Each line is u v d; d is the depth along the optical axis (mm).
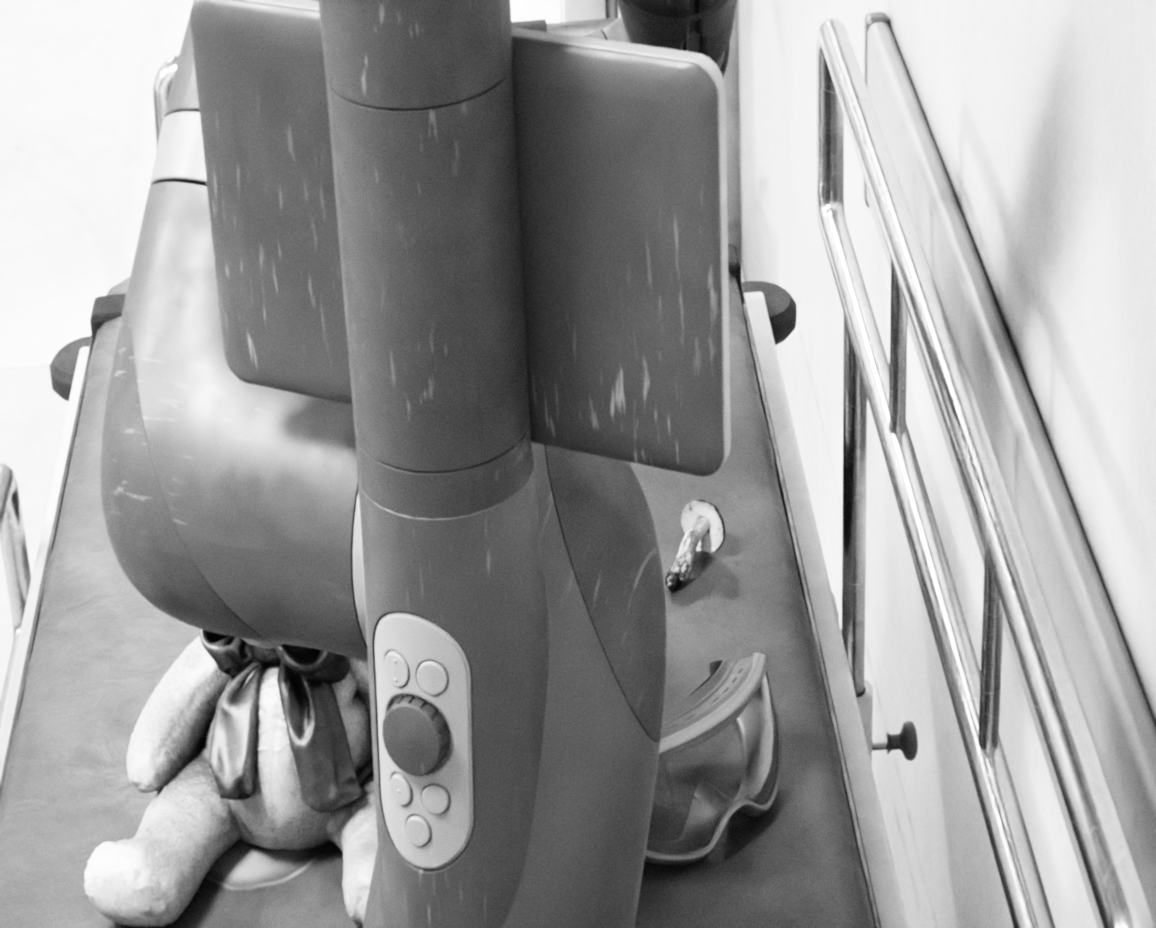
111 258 4112
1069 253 1585
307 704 1542
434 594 1112
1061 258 1608
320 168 1114
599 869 1186
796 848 1565
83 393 2102
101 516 1915
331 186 1115
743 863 1557
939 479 2119
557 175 1065
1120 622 1503
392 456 1092
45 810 1631
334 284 1136
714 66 1028
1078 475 1595
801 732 1659
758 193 3444
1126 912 1084
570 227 1073
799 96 2926
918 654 2282
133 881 1501
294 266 1142
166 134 1295
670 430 1095
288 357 1166
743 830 1582
